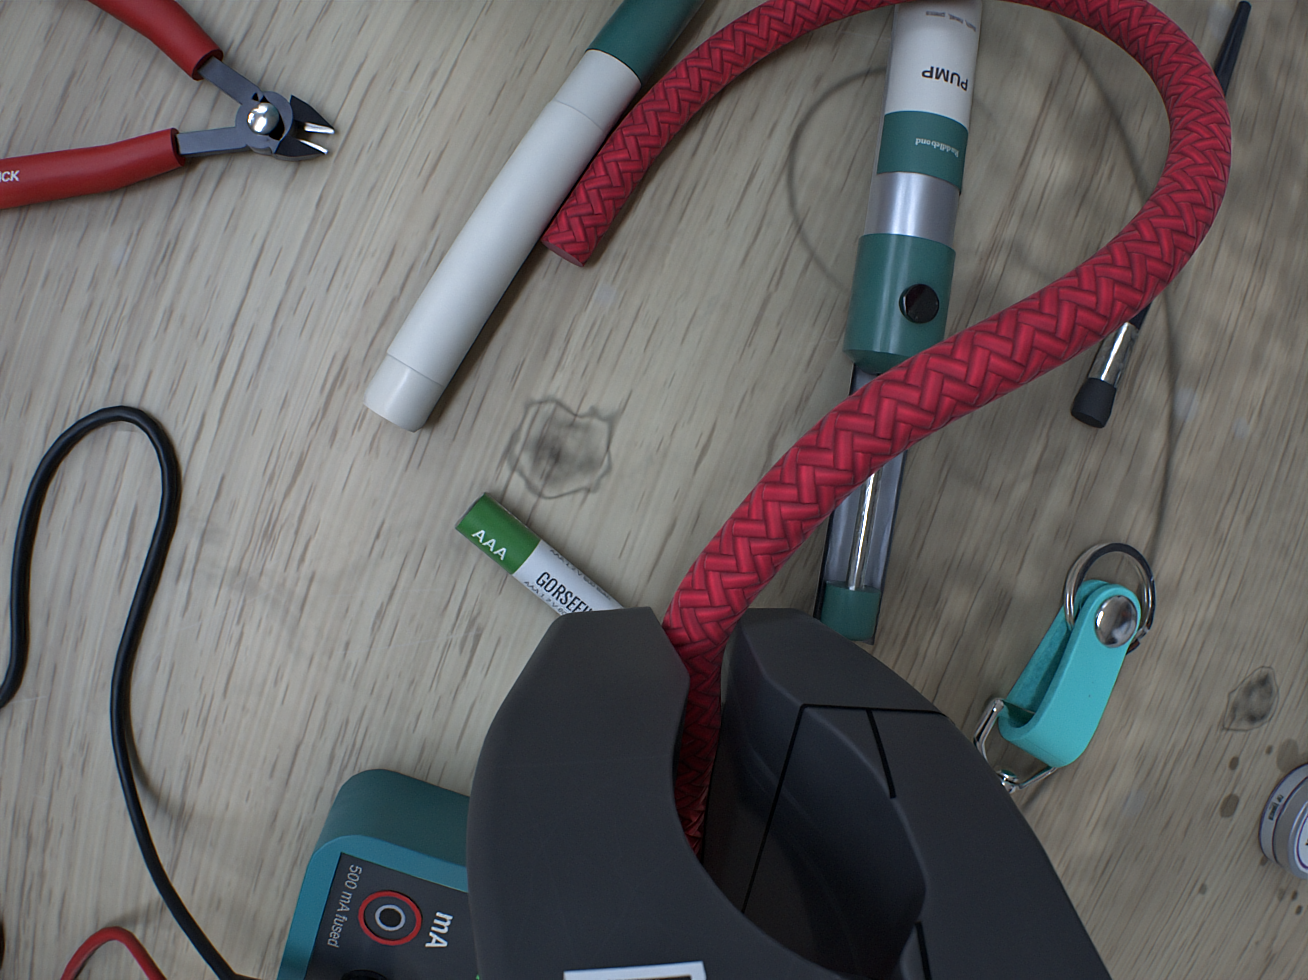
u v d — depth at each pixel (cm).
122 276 17.5
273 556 19.3
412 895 17.6
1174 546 24.7
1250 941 28.4
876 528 21.8
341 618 19.8
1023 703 23.8
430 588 20.2
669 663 13.3
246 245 18.1
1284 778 27.3
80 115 16.6
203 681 19.3
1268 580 25.8
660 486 21.1
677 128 19.1
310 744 20.1
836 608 20.9
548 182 18.1
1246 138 23.4
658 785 10.6
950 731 12.2
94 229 17.1
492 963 8.2
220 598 19.1
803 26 18.8
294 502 19.2
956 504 22.9
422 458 19.8
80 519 18.0
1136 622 23.1
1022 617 23.8
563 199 18.7
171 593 18.8
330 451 19.2
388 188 18.6
